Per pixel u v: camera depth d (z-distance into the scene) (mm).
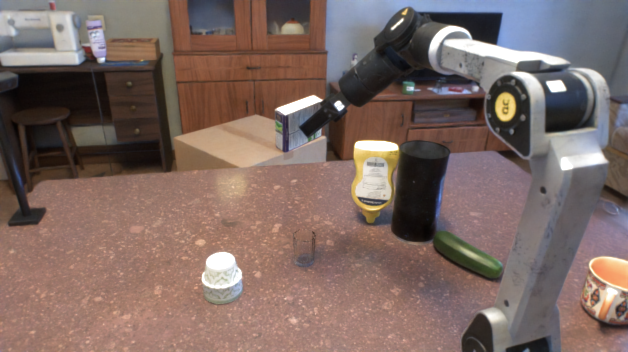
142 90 2448
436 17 2799
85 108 2792
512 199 1128
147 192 1118
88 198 1083
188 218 1008
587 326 726
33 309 733
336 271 844
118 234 942
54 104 2746
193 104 2541
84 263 848
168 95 2892
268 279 817
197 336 688
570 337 703
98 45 2383
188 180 1186
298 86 2617
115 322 711
